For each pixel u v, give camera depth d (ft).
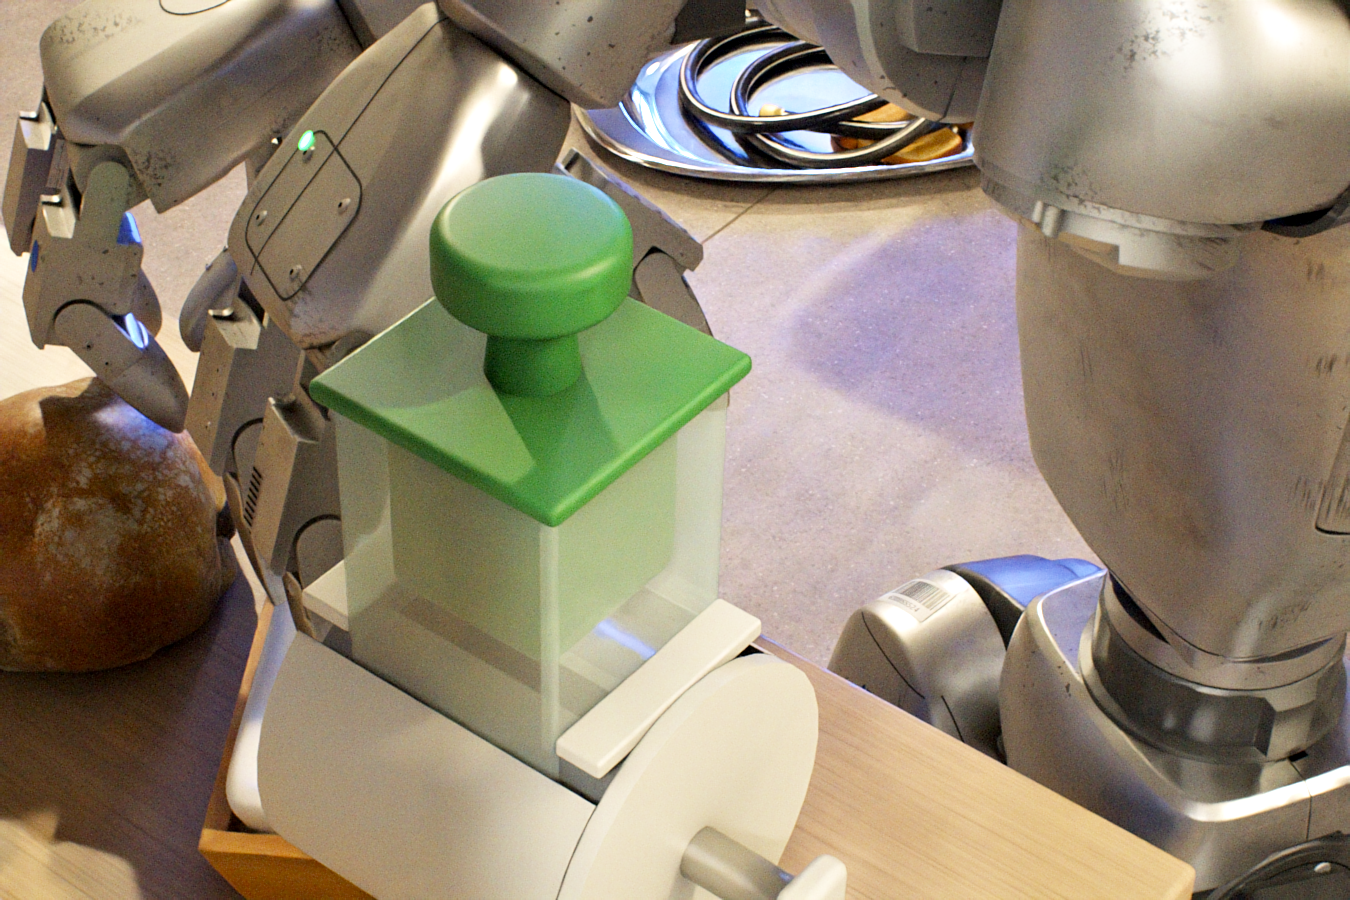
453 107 2.160
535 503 1.685
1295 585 2.847
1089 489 3.070
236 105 2.538
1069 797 3.327
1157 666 3.197
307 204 2.225
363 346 1.797
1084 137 1.871
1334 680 3.250
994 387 7.825
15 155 2.760
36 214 2.736
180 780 2.646
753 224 8.404
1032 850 2.604
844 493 7.458
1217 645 2.974
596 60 2.179
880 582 7.191
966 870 2.583
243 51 2.528
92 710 2.714
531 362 1.747
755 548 7.280
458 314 1.701
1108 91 1.854
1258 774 3.212
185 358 3.142
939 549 7.295
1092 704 3.298
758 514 7.384
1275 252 2.586
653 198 8.496
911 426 7.683
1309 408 2.675
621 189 2.301
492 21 2.158
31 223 2.751
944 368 7.886
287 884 2.471
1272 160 1.858
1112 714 3.269
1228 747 3.223
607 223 1.714
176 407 2.689
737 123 8.664
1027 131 1.901
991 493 7.473
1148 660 3.204
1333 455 2.698
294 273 2.185
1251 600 2.890
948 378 7.851
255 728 2.473
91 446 2.703
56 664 2.705
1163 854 2.605
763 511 7.394
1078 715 3.306
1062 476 3.137
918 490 7.475
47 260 2.558
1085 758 3.291
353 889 2.467
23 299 2.651
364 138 2.204
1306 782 3.207
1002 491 7.481
